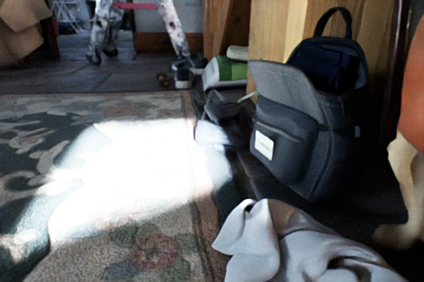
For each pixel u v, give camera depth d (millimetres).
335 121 417
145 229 438
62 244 407
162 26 2661
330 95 405
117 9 2192
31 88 1312
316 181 476
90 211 476
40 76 1573
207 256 390
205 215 471
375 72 749
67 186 545
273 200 424
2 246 402
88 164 626
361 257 312
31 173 588
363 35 699
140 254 392
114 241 414
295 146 473
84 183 555
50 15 1990
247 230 371
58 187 541
